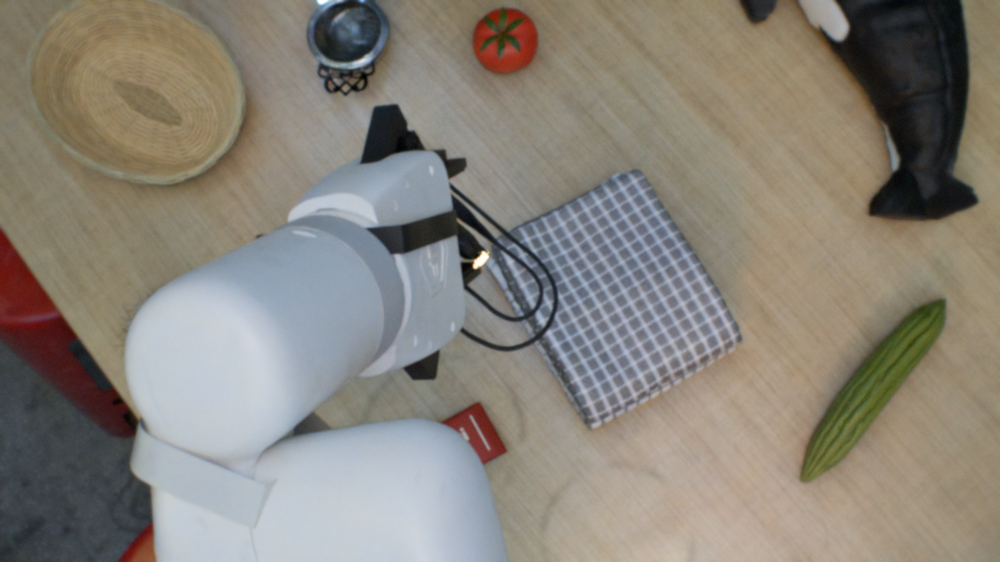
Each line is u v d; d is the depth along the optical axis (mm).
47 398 1998
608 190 1153
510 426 1182
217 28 1276
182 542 541
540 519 1164
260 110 1256
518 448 1177
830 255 1188
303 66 1261
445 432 542
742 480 1157
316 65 1260
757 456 1160
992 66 1210
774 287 1187
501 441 1171
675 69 1232
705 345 1118
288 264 559
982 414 1150
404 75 1251
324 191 653
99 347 1225
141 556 1477
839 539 1140
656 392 1152
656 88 1230
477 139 1234
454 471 529
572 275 1138
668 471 1163
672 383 1154
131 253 1239
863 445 1154
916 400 1158
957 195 1172
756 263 1192
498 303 1203
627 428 1173
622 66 1237
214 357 516
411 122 1242
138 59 1272
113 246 1242
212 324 513
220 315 513
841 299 1180
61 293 1238
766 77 1224
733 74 1227
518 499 1169
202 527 539
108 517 1955
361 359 595
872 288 1180
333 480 526
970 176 1192
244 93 1205
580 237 1146
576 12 1250
